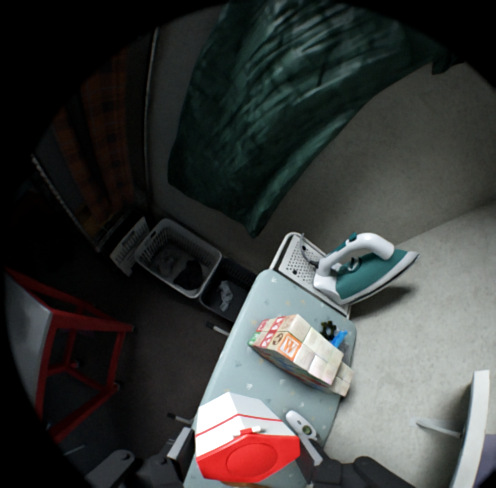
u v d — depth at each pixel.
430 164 0.277
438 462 0.107
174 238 0.965
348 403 0.380
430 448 0.142
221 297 1.119
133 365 0.680
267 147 0.339
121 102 0.147
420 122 0.205
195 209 0.757
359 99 0.191
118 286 0.751
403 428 0.220
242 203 0.563
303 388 0.339
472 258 0.266
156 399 0.685
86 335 0.521
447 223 0.373
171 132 0.397
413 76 0.120
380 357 0.393
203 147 0.377
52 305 0.400
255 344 0.274
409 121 0.218
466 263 0.280
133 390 0.621
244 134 0.321
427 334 0.311
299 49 0.120
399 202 0.417
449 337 0.255
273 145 0.335
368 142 0.314
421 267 0.416
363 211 0.500
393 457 0.184
